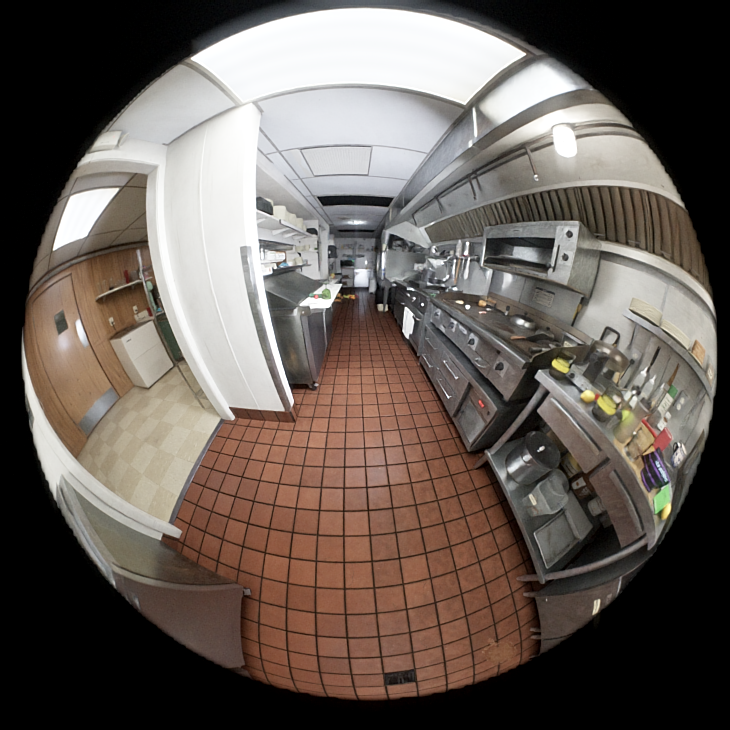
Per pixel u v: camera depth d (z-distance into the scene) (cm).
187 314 76.9
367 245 665.8
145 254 123.4
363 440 124.2
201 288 70.8
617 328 43.8
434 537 62.8
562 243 51.8
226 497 69.9
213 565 30.0
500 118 19.0
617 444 17.6
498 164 64.8
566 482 50.1
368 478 97.7
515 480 65.7
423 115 42.2
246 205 55.6
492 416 82.6
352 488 91.3
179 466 74.2
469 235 185.4
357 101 34.9
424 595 34.2
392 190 164.3
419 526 69.6
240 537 51.7
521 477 62.5
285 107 31.5
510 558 39.7
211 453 93.6
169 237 50.1
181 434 98.1
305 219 256.8
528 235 73.5
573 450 34.6
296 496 82.5
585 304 66.6
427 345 177.1
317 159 93.9
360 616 25.4
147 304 150.6
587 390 38.3
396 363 220.3
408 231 312.3
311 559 51.3
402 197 169.0
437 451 114.5
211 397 109.0
